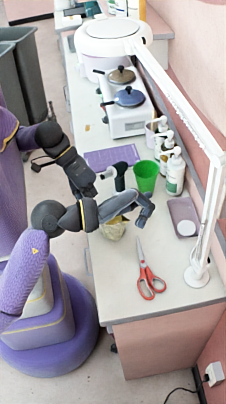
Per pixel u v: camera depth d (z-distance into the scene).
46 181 2.436
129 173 1.224
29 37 2.165
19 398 1.506
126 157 1.257
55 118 2.809
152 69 0.728
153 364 1.366
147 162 1.114
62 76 3.383
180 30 0.934
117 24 0.836
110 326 0.952
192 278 0.937
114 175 1.055
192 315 0.964
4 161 0.853
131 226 1.078
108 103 1.267
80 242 2.087
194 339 1.172
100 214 0.616
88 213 0.608
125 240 1.046
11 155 0.907
